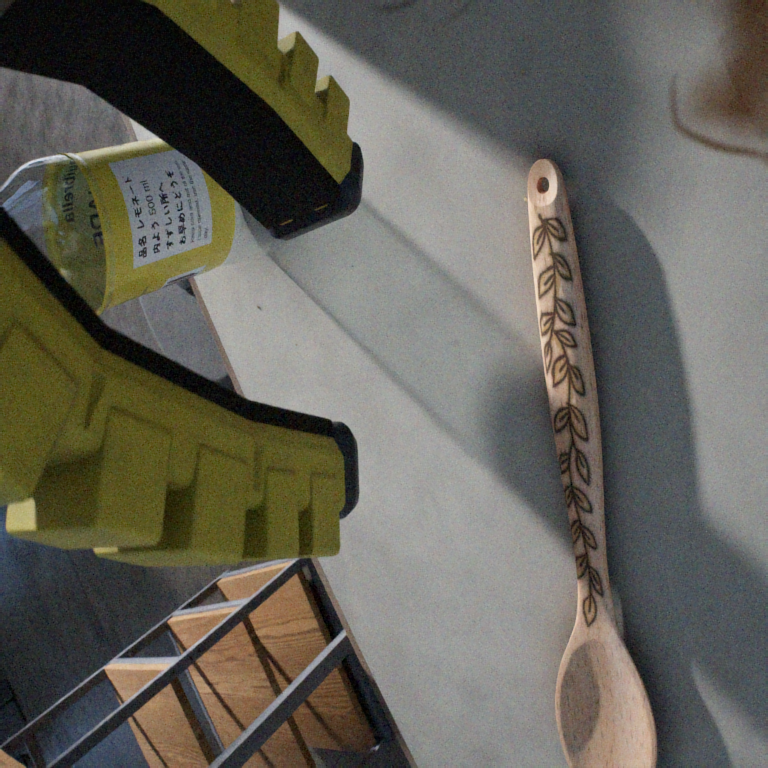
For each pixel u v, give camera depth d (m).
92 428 0.066
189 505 0.077
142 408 0.072
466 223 0.305
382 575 0.413
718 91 0.221
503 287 0.302
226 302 0.436
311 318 0.388
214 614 1.539
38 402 0.060
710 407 0.256
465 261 0.311
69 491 0.068
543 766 0.372
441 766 0.433
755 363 0.240
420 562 0.388
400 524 0.389
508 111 0.276
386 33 0.302
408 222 0.326
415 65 0.298
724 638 0.278
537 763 0.374
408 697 0.433
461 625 0.381
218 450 0.082
